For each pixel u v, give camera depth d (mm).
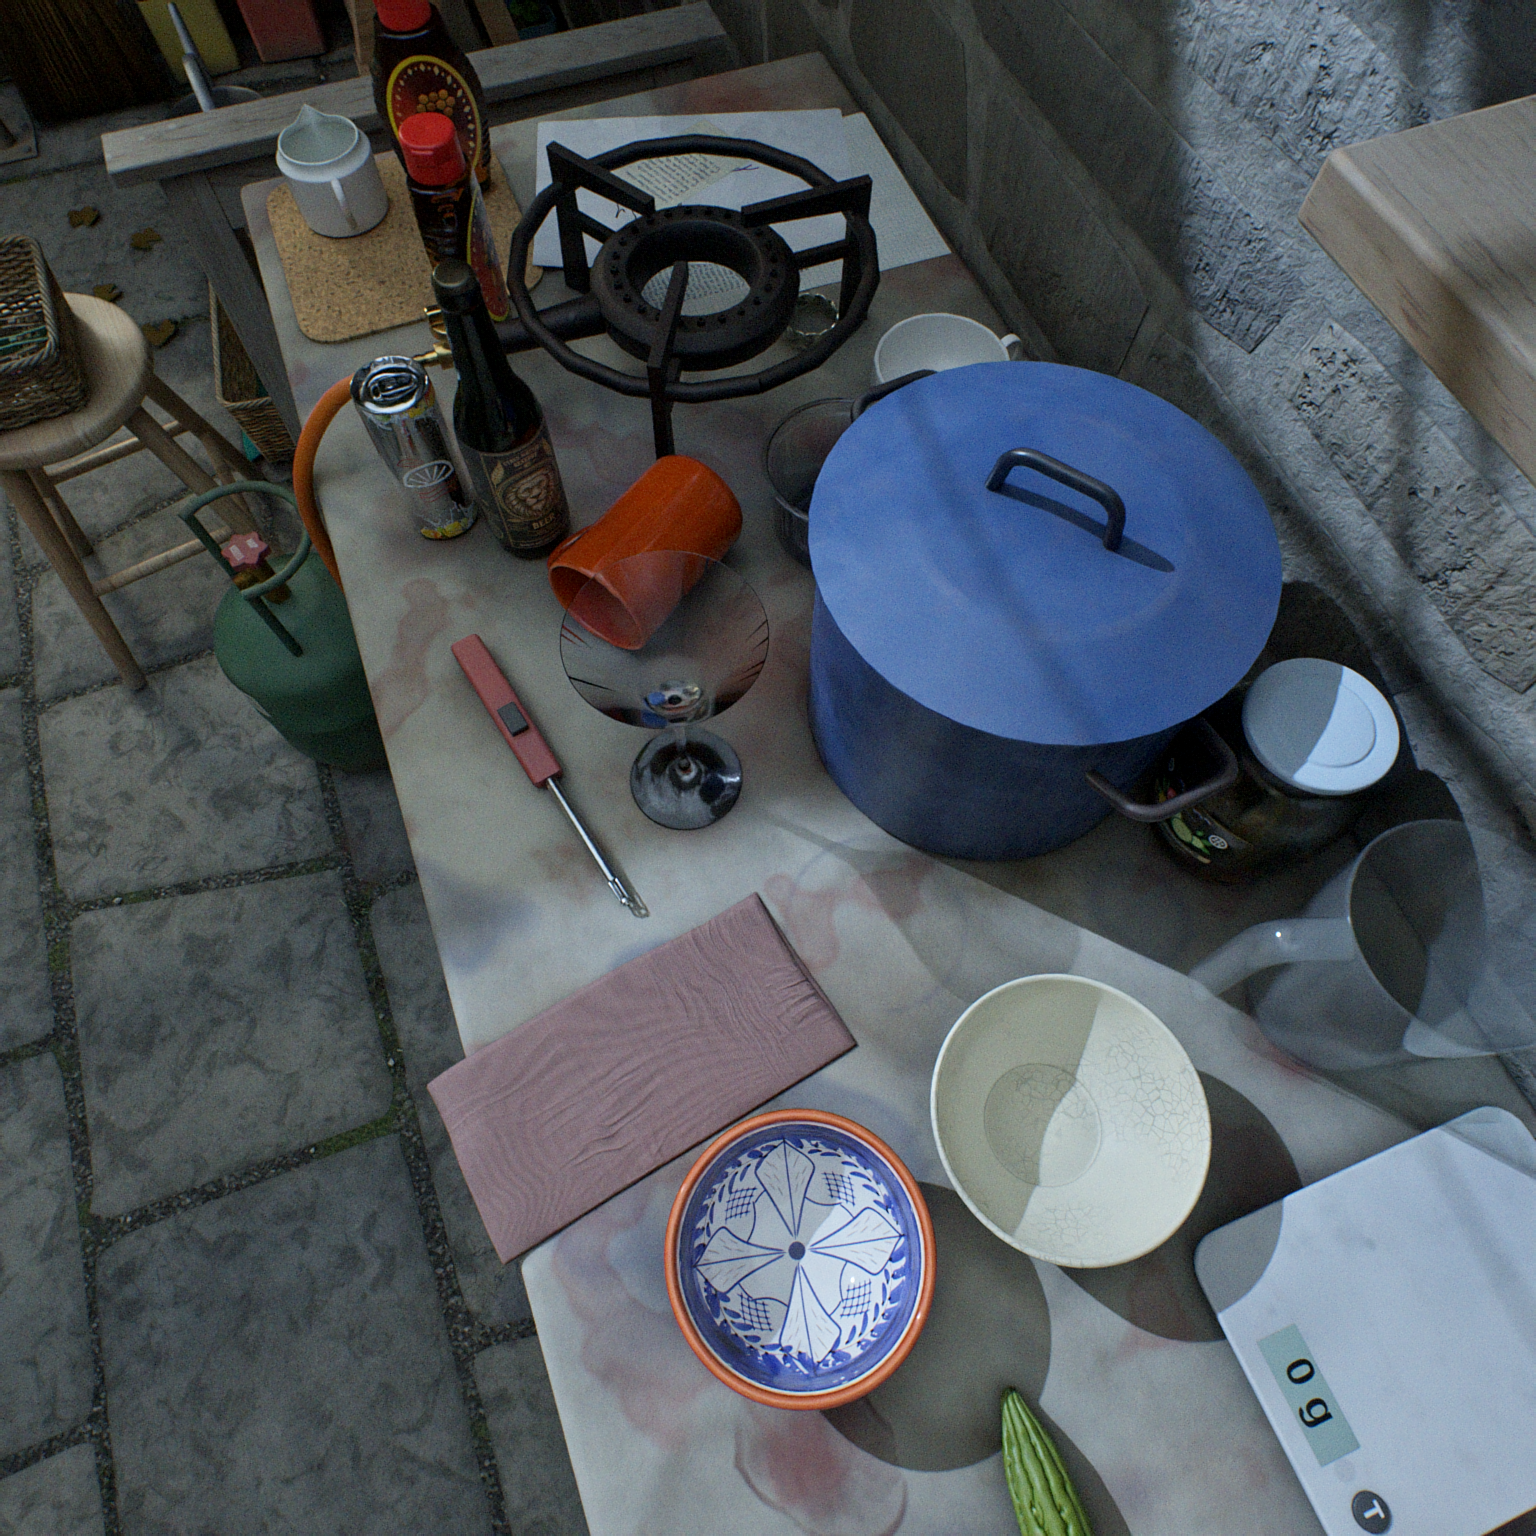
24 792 1568
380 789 1571
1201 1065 624
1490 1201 576
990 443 558
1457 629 554
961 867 676
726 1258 563
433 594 764
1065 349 817
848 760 645
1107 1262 516
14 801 1561
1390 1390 537
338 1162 1347
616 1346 559
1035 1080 612
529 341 768
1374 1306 553
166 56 2227
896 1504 530
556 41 1181
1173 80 619
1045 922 661
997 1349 559
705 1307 533
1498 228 294
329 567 887
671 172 962
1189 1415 547
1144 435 566
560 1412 549
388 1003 1439
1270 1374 540
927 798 608
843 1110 611
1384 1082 620
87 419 1291
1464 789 585
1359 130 512
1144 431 568
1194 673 511
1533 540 496
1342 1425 530
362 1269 1293
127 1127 1365
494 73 1156
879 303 895
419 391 675
